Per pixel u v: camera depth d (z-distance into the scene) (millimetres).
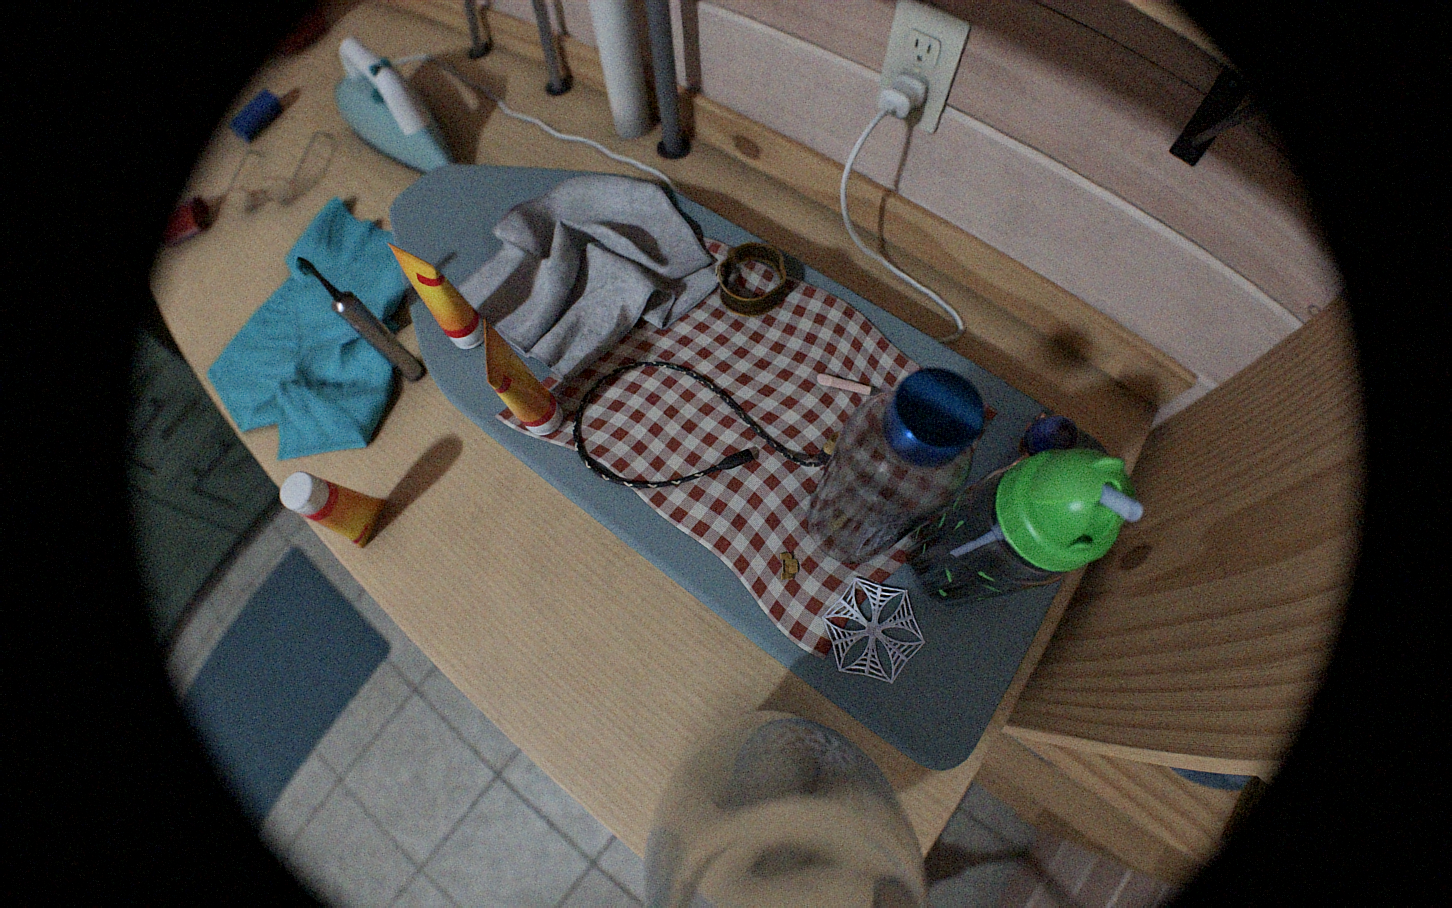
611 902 1116
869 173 612
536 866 1140
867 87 522
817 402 472
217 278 631
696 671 467
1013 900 1061
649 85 685
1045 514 254
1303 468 315
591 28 683
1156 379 543
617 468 446
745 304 487
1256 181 352
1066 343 590
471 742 1238
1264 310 423
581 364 478
